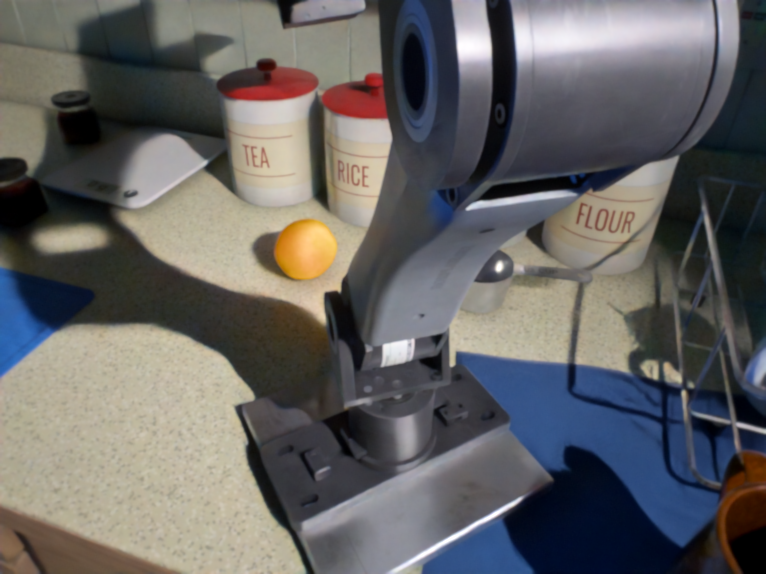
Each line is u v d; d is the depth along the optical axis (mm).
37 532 432
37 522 421
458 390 496
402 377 413
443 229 209
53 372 530
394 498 423
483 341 582
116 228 727
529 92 136
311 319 600
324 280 654
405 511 415
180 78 913
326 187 831
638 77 143
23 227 722
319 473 419
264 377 533
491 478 440
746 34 662
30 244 693
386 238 261
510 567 399
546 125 142
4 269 648
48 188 775
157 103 953
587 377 545
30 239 701
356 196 723
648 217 642
